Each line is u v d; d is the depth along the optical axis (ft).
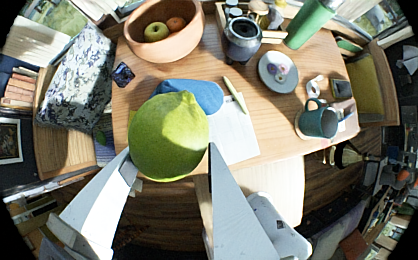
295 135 1.126
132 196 3.416
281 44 1.164
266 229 0.858
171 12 1.001
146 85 1.146
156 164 0.217
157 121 0.211
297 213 1.437
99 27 0.891
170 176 0.245
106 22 0.876
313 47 1.167
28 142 0.548
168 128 0.212
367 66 1.126
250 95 1.141
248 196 1.447
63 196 3.410
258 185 1.461
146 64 1.155
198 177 1.467
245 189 1.460
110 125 1.884
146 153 0.211
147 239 3.392
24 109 0.495
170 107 0.226
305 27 0.780
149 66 1.154
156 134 0.208
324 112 0.928
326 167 3.494
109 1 0.595
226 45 0.848
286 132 1.127
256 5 0.750
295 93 1.142
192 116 0.243
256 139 1.126
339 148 2.323
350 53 1.385
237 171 1.469
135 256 2.548
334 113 0.819
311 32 0.796
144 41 1.046
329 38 1.178
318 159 3.217
